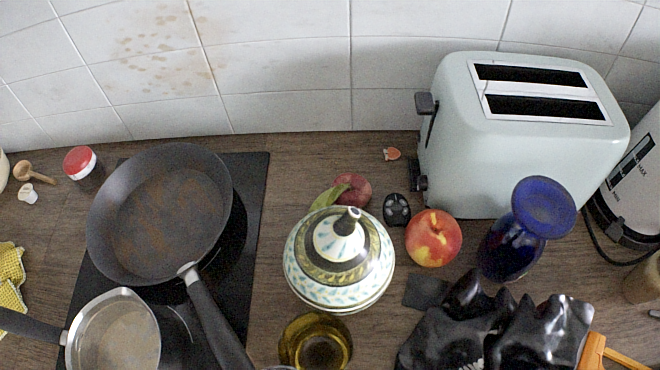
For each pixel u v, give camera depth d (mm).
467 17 411
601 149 349
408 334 427
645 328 394
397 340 424
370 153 578
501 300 405
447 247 419
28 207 563
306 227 394
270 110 564
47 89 502
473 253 478
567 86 385
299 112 567
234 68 492
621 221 442
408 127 590
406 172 555
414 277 455
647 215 411
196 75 501
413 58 472
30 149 636
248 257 488
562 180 397
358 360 414
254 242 500
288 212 529
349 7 412
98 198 508
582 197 431
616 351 385
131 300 403
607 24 386
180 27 429
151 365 407
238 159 580
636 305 413
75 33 418
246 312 447
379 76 502
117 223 521
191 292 414
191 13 414
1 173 560
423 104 406
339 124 589
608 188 460
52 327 371
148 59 471
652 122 372
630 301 415
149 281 448
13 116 548
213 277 474
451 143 383
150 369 404
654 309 405
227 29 436
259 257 493
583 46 423
